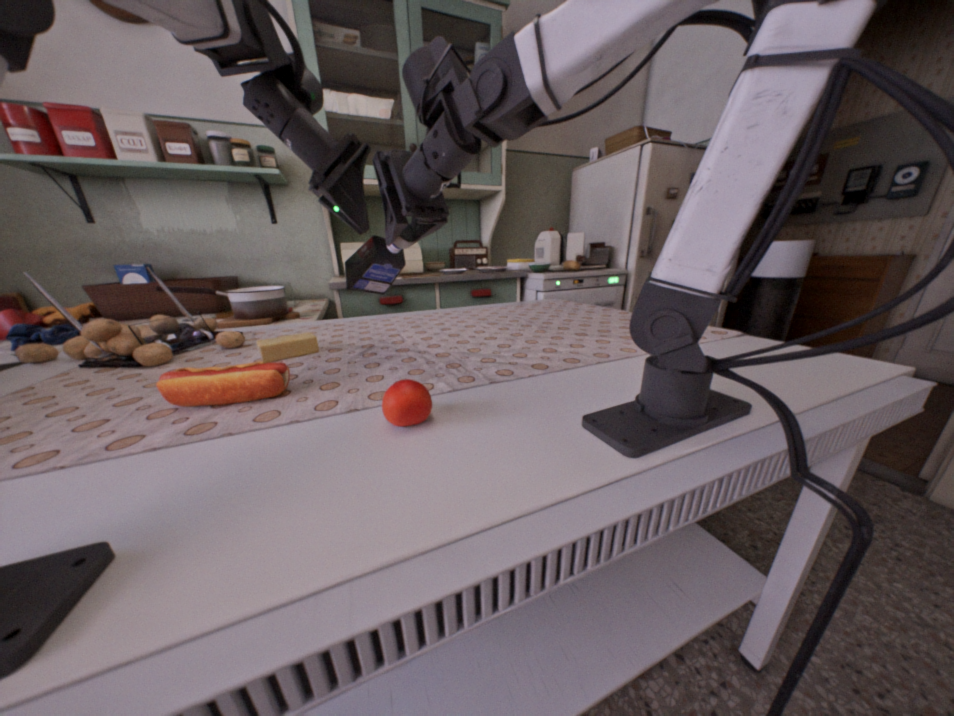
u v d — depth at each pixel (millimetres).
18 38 183
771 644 659
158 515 234
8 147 1075
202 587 181
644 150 1381
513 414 364
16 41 182
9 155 959
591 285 1455
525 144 1740
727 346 584
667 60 1787
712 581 670
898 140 2058
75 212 1177
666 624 596
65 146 1031
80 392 466
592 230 1740
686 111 1732
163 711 134
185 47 1161
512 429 333
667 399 311
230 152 1211
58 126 1014
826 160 2370
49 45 1045
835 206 2351
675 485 251
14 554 206
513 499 238
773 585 632
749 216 247
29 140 994
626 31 254
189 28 298
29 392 473
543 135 1763
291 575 187
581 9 260
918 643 737
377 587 181
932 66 1916
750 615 803
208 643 157
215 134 1172
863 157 2205
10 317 882
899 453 1395
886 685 669
